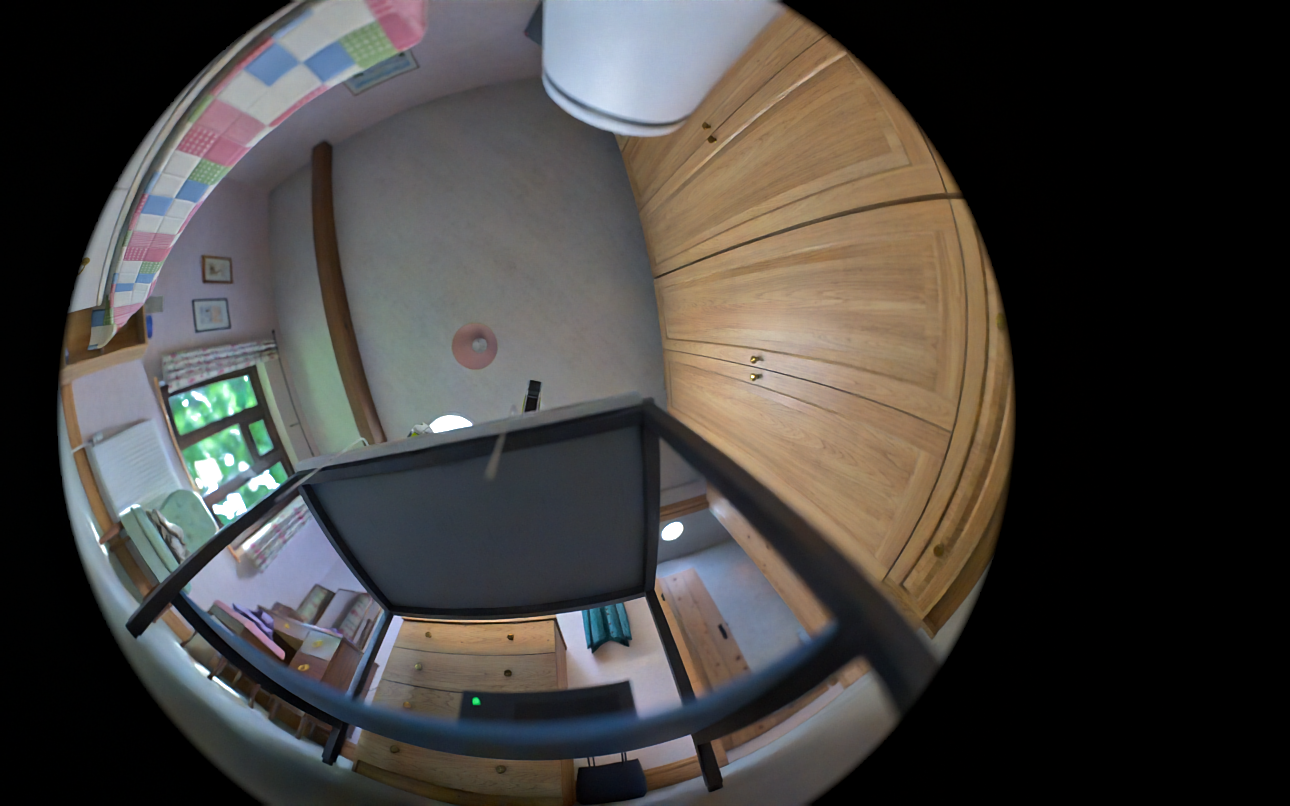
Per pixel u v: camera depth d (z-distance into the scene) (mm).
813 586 150
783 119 257
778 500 252
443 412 2238
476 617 989
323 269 1677
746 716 179
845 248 320
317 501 838
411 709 618
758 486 290
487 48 828
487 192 1671
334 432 2303
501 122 1436
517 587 967
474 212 1725
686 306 1276
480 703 338
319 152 1268
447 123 1414
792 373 658
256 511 546
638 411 685
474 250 1828
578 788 368
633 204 1692
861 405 393
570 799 311
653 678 906
